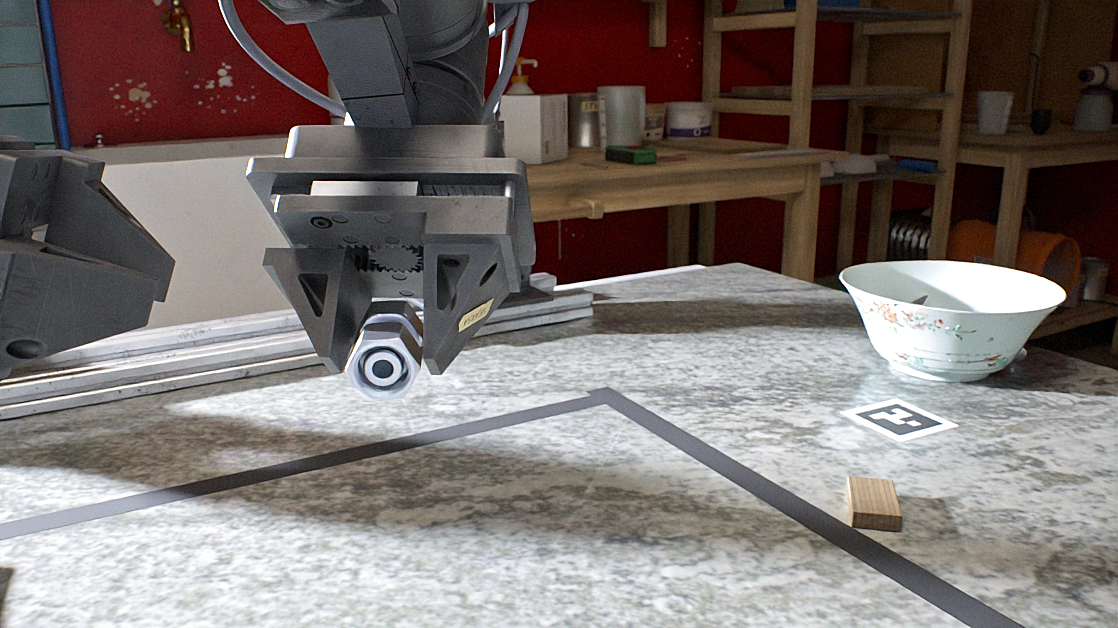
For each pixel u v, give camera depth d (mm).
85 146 1661
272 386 783
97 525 541
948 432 664
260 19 1838
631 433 673
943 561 490
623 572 487
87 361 814
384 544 518
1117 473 590
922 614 443
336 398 752
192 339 854
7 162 243
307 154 321
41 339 250
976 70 2980
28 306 245
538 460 629
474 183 315
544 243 2326
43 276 245
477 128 323
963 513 543
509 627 439
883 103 2607
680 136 2263
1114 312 2831
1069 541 507
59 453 646
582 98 2092
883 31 2564
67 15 1658
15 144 295
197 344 863
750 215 2663
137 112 1765
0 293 235
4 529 535
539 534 528
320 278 327
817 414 704
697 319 974
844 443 649
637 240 2475
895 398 734
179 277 1425
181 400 751
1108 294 2934
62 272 249
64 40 1667
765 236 2716
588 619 445
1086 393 737
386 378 307
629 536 524
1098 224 3063
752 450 640
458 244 305
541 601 461
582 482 594
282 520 547
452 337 312
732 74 2496
